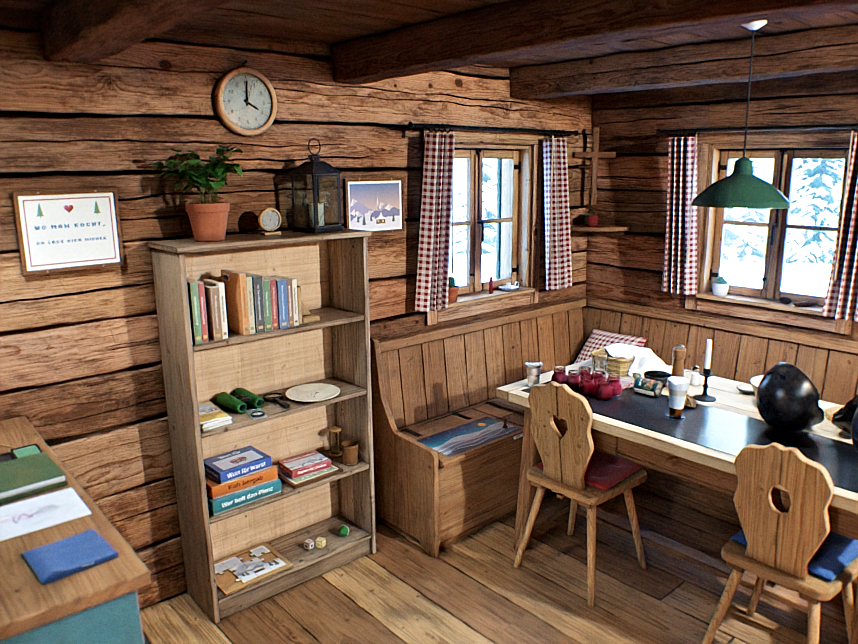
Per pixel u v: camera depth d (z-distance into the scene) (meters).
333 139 2.875
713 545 3.081
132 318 2.443
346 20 2.329
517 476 3.327
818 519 1.950
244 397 2.646
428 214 3.124
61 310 2.275
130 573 1.352
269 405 2.684
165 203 2.450
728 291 3.623
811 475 1.927
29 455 1.884
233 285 2.474
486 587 2.800
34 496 1.673
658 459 2.493
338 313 2.831
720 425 2.478
